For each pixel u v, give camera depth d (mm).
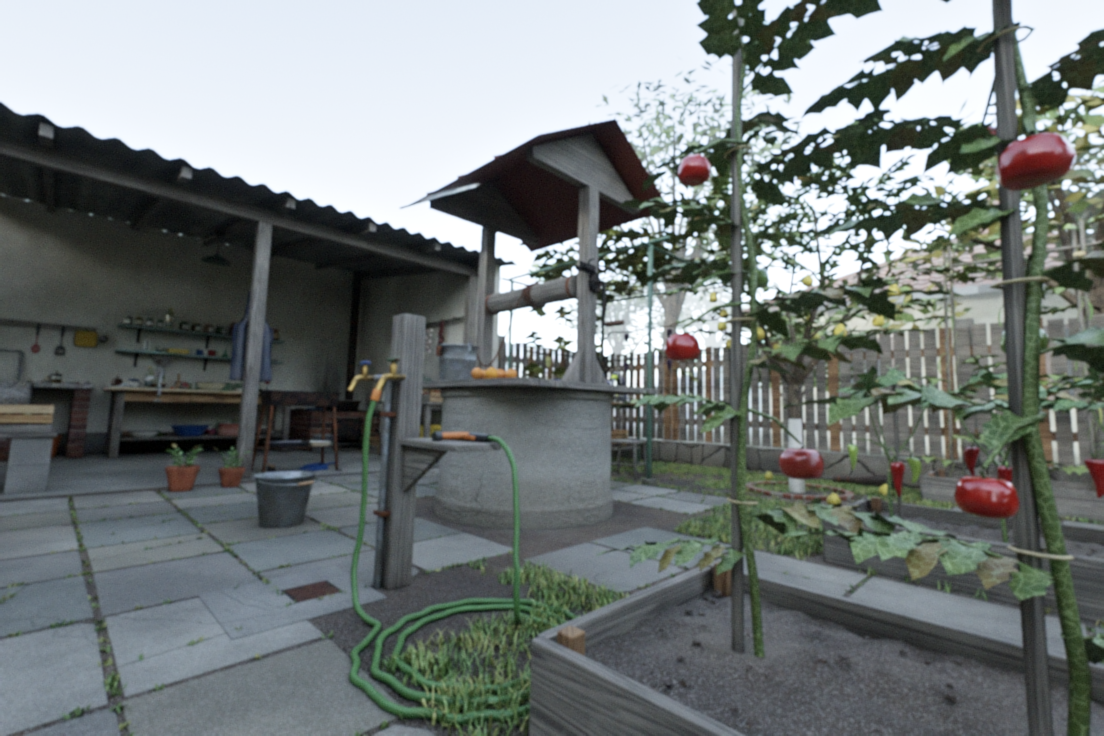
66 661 1217
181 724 986
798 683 897
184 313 6518
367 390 7840
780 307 1100
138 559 1993
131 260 6171
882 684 935
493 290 3677
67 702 1054
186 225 5955
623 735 786
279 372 7285
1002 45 799
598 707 824
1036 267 752
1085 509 3315
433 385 2969
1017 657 985
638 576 1918
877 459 4748
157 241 6361
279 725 987
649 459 4407
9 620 1435
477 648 1319
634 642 1087
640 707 769
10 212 5481
